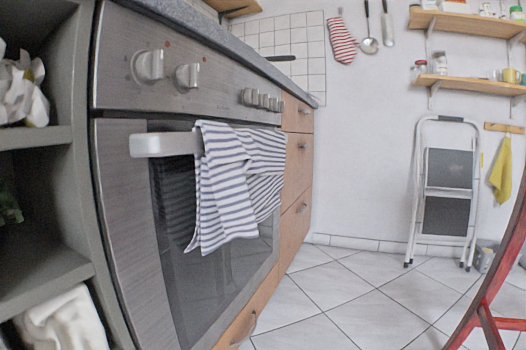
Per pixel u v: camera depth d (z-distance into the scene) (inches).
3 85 5.05
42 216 10.19
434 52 35.09
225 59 15.70
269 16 49.92
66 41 6.57
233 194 12.18
